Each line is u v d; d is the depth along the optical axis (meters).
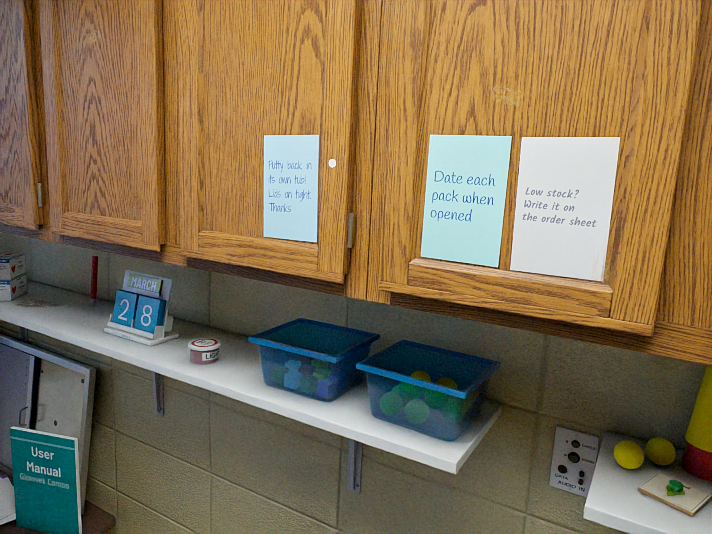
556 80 0.570
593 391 0.895
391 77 0.660
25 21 1.042
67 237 1.090
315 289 0.786
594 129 0.558
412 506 1.106
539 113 0.583
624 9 0.531
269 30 0.753
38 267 1.717
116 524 1.674
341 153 0.710
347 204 0.720
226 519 1.406
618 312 0.562
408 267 0.682
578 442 0.911
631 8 0.527
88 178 1.007
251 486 1.343
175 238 0.925
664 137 0.521
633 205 0.542
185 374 1.040
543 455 0.952
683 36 0.503
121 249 1.005
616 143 0.548
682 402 0.829
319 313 1.166
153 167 0.901
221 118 0.819
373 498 1.154
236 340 1.253
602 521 0.670
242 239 0.821
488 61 0.604
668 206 0.526
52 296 1.566
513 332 0.952
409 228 0.673
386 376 0.844
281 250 0.783
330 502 1.217
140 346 1.181
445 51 0.628
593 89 0.553
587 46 0.551
